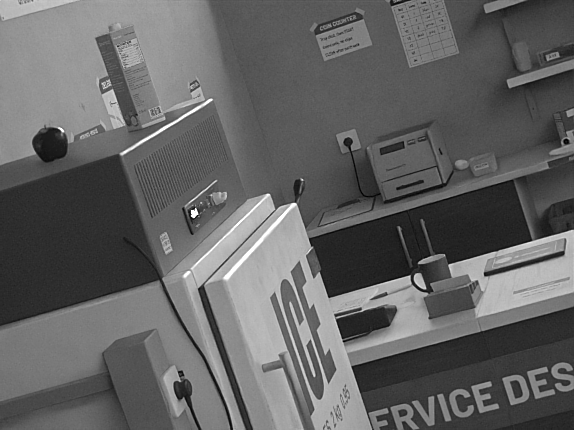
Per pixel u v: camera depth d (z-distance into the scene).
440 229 6.351
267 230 3.632
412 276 4.516
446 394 4.220
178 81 5.939
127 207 3.199
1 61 4.448
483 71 6.634
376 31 6.682
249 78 6.824
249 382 3.248
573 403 4.161
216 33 6.617
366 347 4.210
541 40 6.564
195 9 6.421
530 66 6.402
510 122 6.656
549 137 6.639
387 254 6.412
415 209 6.353
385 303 4.636
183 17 6.231
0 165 4.018
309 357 3.637
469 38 6.617
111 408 3.262
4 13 4.553
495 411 4.205
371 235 6.409
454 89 6.671
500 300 4.231
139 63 3.642
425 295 4.570
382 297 4.725
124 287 3.236
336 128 6.799
